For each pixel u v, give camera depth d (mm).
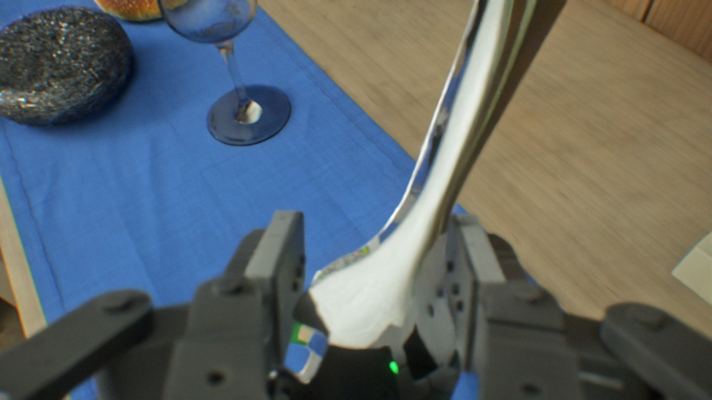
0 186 363
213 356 69
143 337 89
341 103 380
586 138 344
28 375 73
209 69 413
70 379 76
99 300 89
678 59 379
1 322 1308
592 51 391
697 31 375
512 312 88
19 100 360
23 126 393
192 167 355
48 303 306
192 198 341
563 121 354
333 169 344
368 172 341
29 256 326
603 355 85
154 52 432
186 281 306
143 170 359
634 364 81
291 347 277
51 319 299
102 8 451
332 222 321
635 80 371
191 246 320
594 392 87
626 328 84
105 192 349
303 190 337
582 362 86
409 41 415
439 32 419
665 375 75
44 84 361
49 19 395
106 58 375
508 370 67
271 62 412
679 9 378
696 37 378
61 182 359
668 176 322
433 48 408
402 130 362
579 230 306
